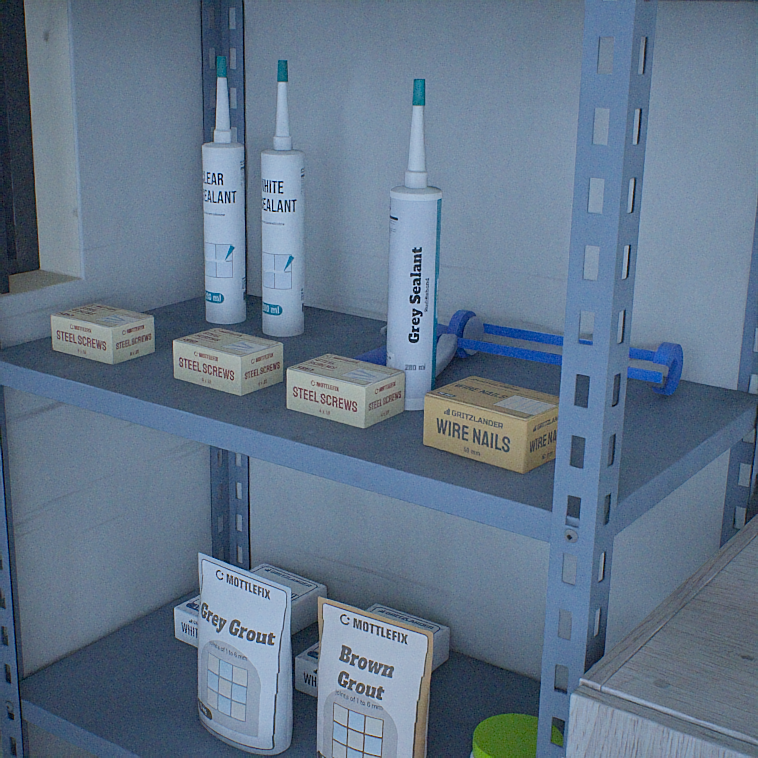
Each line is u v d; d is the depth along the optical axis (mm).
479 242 1489
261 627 1378
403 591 1683
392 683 1291
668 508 1427
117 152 1539
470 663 1614
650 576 1461
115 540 1663
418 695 1286
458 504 1068
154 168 1595
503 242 1471
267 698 1389
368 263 1590
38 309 1483
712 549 1407
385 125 1527
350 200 1584
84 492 1600
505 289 1484
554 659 1044
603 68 1350
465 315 1416
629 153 913
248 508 1806
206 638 1422
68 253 1536
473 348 1397
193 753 1413
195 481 1774
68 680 1555
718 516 1394
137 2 1520
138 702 1511
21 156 1515
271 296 1493
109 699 1516
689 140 1314
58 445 1549
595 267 1410
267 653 1375
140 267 1607
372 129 1540
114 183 1544
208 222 1524
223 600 1413
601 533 1005
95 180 1518
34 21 1476
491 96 1435
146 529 1709
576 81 1371
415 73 1486
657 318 1381
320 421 1215
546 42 1381
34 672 1587
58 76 1474
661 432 1205
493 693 1546
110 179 1538
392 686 1290
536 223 1440
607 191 920
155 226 1616
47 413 1525
